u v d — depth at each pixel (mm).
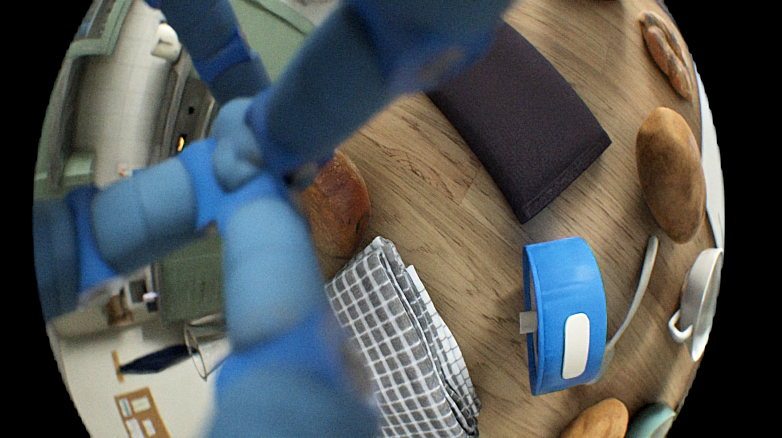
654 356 85
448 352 173
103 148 729
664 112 57
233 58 52
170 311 1238
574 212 143
